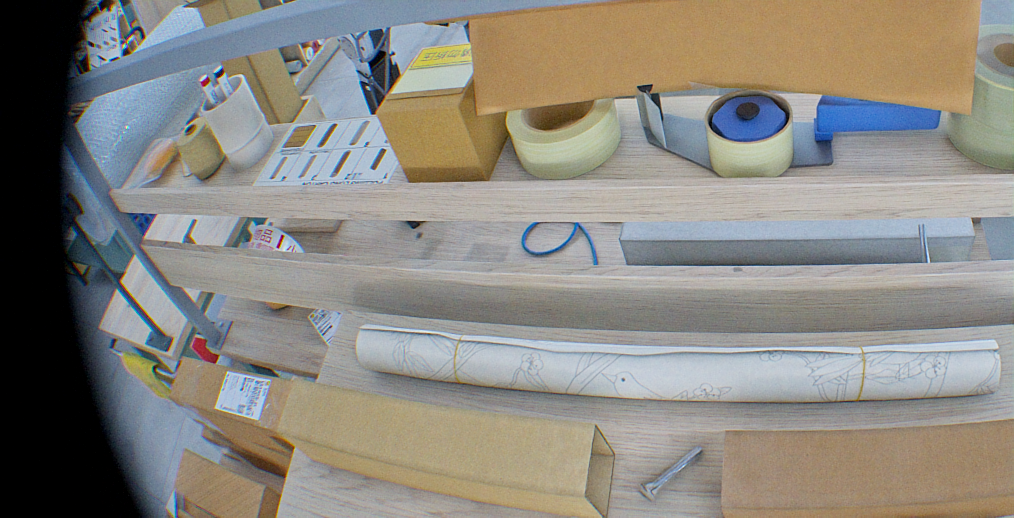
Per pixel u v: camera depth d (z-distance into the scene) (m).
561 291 0.684
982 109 0.596
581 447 0.498
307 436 0.477
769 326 0.721
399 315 0.741
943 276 0.658
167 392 0.870
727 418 0.591
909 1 0.586
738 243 0.964
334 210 0.613
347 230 1.105
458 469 0.474
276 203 0.608
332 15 0.424
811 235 0.962
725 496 0.469
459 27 3.146
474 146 0.605
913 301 0.688
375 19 0.431
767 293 0.678
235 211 0.621
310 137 0.710
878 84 0.623
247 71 0.890
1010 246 2.012
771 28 0.618
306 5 0.428
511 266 0.673
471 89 0.595
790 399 0.577
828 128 0.650
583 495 0.467
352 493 0.504
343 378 0.602
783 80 0.646
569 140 0.608
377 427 0.495
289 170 0.665
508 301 0.703
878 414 0.590
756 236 0.964
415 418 0.506
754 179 0.586
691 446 0.570
